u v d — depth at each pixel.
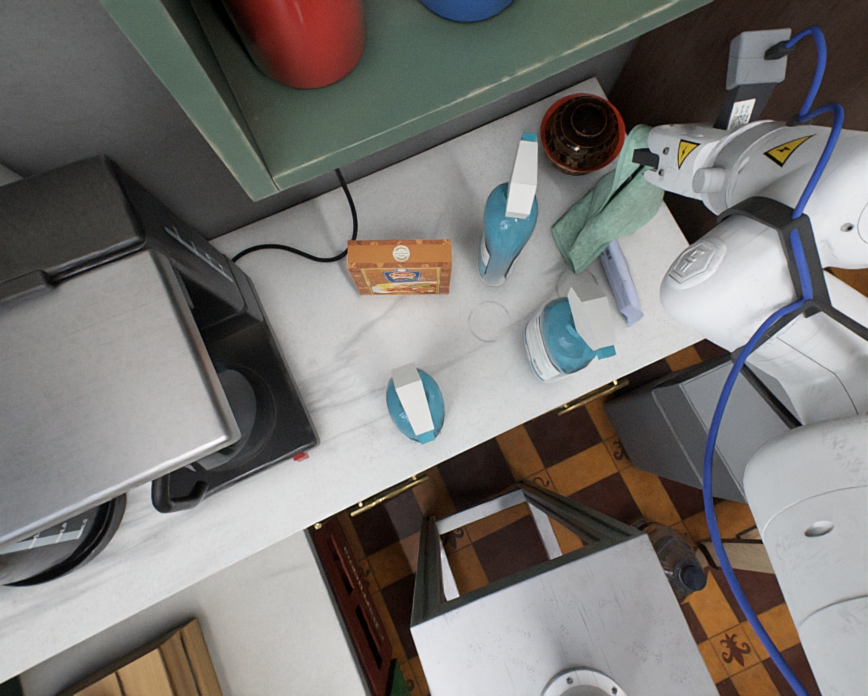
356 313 0.782
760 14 0.619
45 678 1.036
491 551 1.605
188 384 0.424
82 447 0.415
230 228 0.797
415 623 0.716
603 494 1.639
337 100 0.336
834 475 0.240
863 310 0.359
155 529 0.727
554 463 1.652
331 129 0.333
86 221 0.435
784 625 1.589
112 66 0.479
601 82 0.888
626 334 0.783
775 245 0.331
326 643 1.049
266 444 0.709
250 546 0.725
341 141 0.332
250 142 0.294
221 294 0.597
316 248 0.798
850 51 0.551
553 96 0.846
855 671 0.206
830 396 0.366
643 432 1.430
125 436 0.417
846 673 0.208
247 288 0.720
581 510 0.992
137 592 0.714
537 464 1.650
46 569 0.668
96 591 0.714
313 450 0.748
